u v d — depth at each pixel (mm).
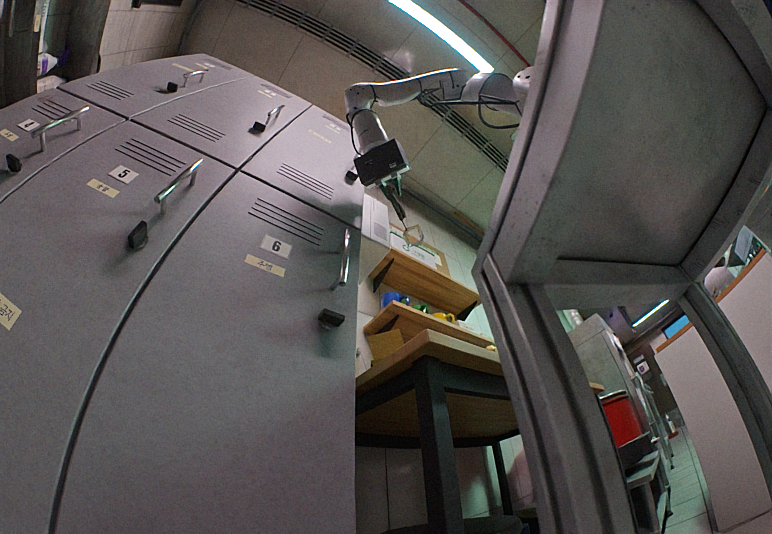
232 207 388
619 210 187
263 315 315
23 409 65
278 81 1485
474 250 2407
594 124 104
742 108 85
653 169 154
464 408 555
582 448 107
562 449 103
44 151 162
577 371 137
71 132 211
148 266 241
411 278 1243
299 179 560
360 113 609
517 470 958
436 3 1168
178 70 536
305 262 419
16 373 73
